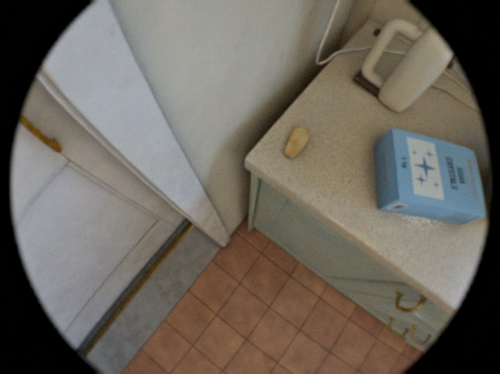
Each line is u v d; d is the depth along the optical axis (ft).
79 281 2.350
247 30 0.854
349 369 3.164
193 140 1.036
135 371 3.069
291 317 3.494
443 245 1.068
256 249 3.905
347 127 1.339
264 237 3.988
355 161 1.248
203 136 1.091
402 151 1.055
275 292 3.642
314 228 1.751
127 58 0.475
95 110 0.487
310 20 1.281
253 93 1.271
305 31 1.327
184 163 1.003
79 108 0.449
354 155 1.264
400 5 1.511
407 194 0.966
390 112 1.402
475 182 1.002
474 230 1.098
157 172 0.866
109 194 2.045
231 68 0.936
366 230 1.097
